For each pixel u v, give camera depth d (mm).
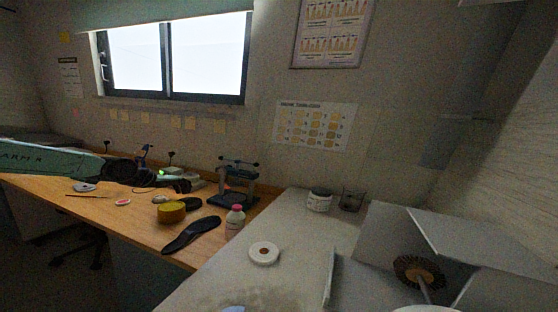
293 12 819
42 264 1159
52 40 1524
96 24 1203
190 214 782
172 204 737
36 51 1652
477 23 624
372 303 367
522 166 425
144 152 1260
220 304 345
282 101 937
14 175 999
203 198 942
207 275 405
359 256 477
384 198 878
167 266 594
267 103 973
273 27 866
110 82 1464
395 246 436
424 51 692
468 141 645
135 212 757
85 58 1427
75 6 1232
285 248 516
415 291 405
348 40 763
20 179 958
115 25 1137
